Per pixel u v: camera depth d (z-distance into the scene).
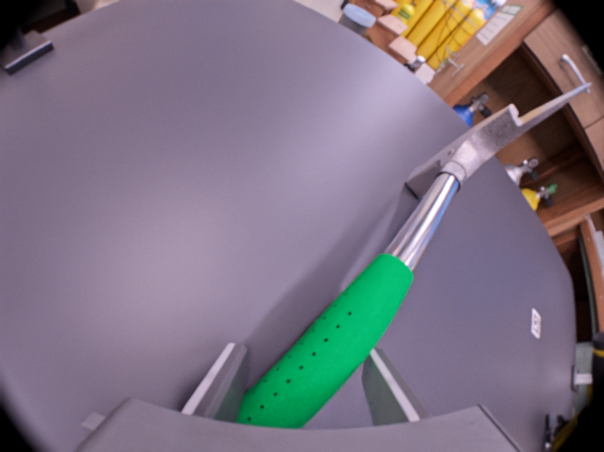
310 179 0.182
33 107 0.117
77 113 0.132
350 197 0.190
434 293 0.187
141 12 0.200
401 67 0.358
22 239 0.092
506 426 0.165
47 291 0.092
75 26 0.159
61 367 0.081
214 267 0.135
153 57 0.177
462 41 2.330
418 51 2.829
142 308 0.112
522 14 0.290
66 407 0.073
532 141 0.737
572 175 0.592
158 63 0.176
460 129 0.349
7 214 0.091
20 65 0.115
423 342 0.165
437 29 2.393
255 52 0.225
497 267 0.244
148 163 0.142
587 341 0.571
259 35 0.244
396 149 0.240
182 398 0.102
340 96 0.241
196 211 0.143
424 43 2.681
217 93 0.184
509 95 0.675
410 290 0.178
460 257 0.218
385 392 0.071
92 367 0.089
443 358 0.167
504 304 0.227
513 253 0.278
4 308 0.075
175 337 0.114
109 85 0.150
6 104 0.105
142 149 0.144
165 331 0.113
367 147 0.222
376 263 0.115
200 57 0.196
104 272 0.110
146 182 0.138
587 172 0.518
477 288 0.213
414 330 0.166
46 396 0.070
